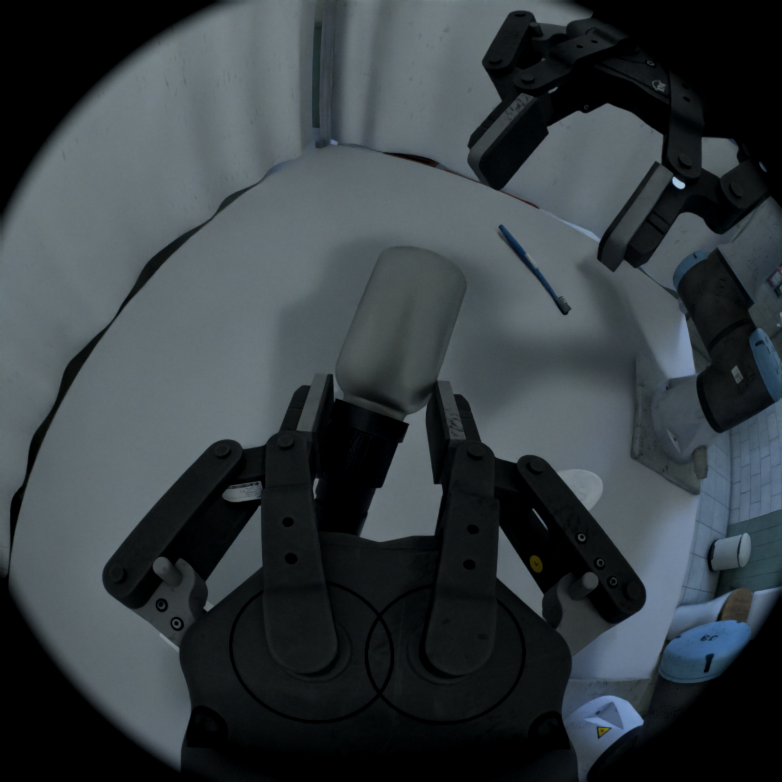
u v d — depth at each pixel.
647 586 0.265
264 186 0.486
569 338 0.400
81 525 0.225
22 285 0.165
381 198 0.486
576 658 0.230
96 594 0.196
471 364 0.363
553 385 0.365
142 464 0.272
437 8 0.233
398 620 0.053
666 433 0.320
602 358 0.395
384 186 0.506
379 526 0.282
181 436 0.292
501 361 0.370
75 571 0.198
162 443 0.286
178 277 0.379
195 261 0.394
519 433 0.334
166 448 0.284
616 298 0.458
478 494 0.080
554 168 0.469
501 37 0.061
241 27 0.183
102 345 0.322
